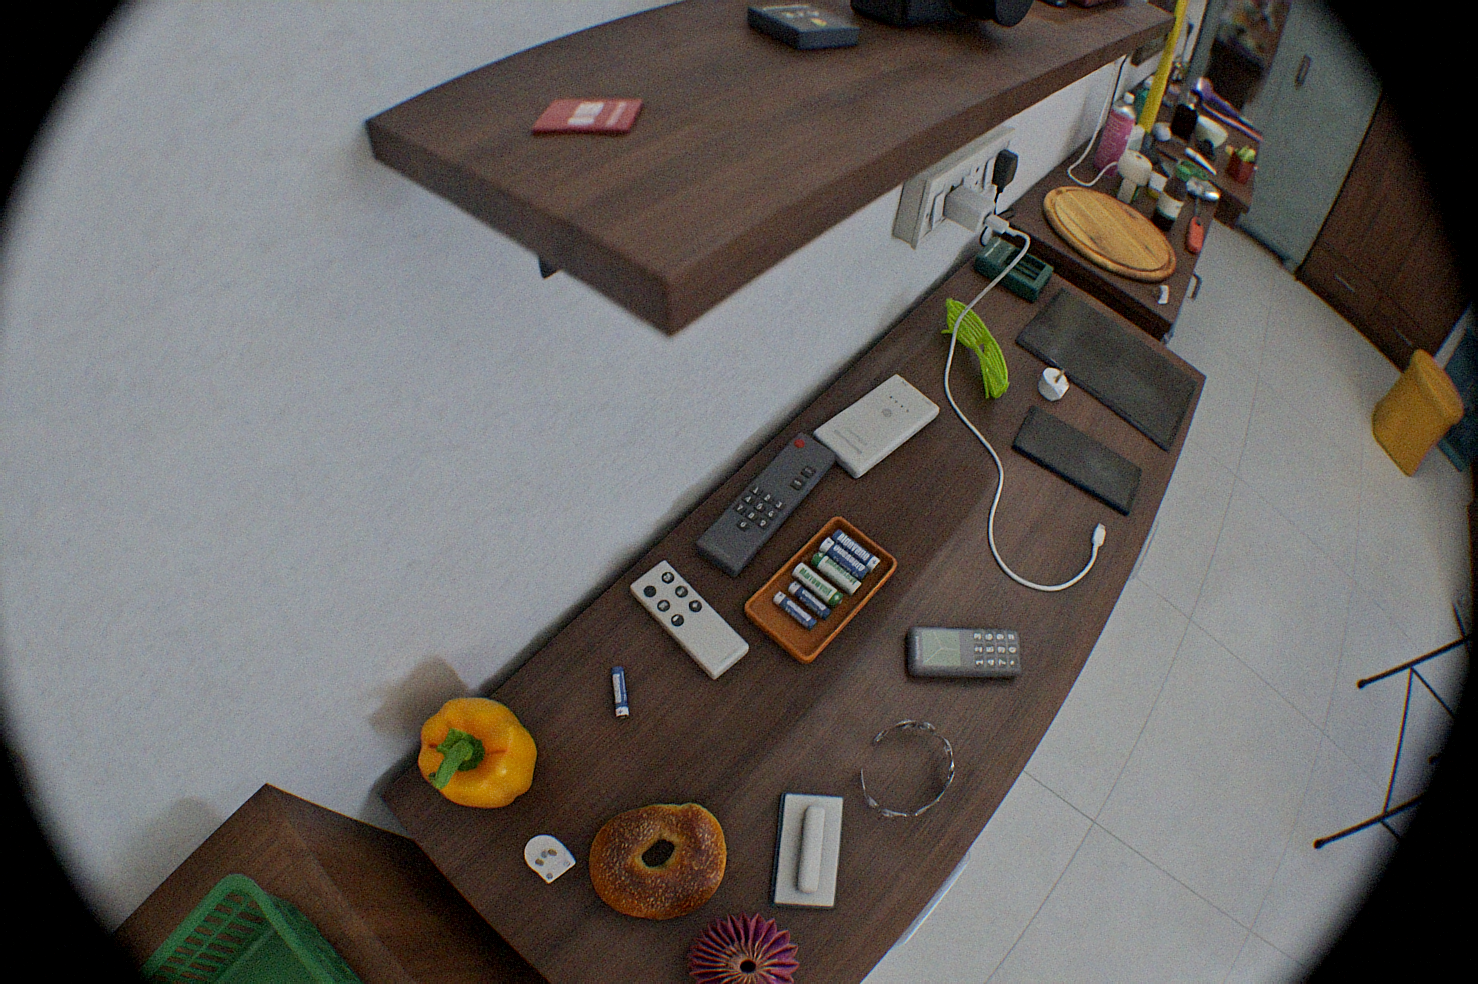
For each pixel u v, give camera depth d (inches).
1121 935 39.55
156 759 10.90
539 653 22.65
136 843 10.91
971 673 22.04
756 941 14.82
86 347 6.47
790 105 8.41
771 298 22.39
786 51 9.77
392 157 8.59
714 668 21.99
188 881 12.49
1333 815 42.09
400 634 16.86
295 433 10.94
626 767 20.54
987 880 43.72
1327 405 75.76
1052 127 37.06
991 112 9.61
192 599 10.43
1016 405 29.78
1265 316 86.66
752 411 26.48
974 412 29.42
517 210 7.10
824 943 17.30
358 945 12.59
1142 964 37.60
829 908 17.78
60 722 8.04
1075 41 12.51
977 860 44.74
